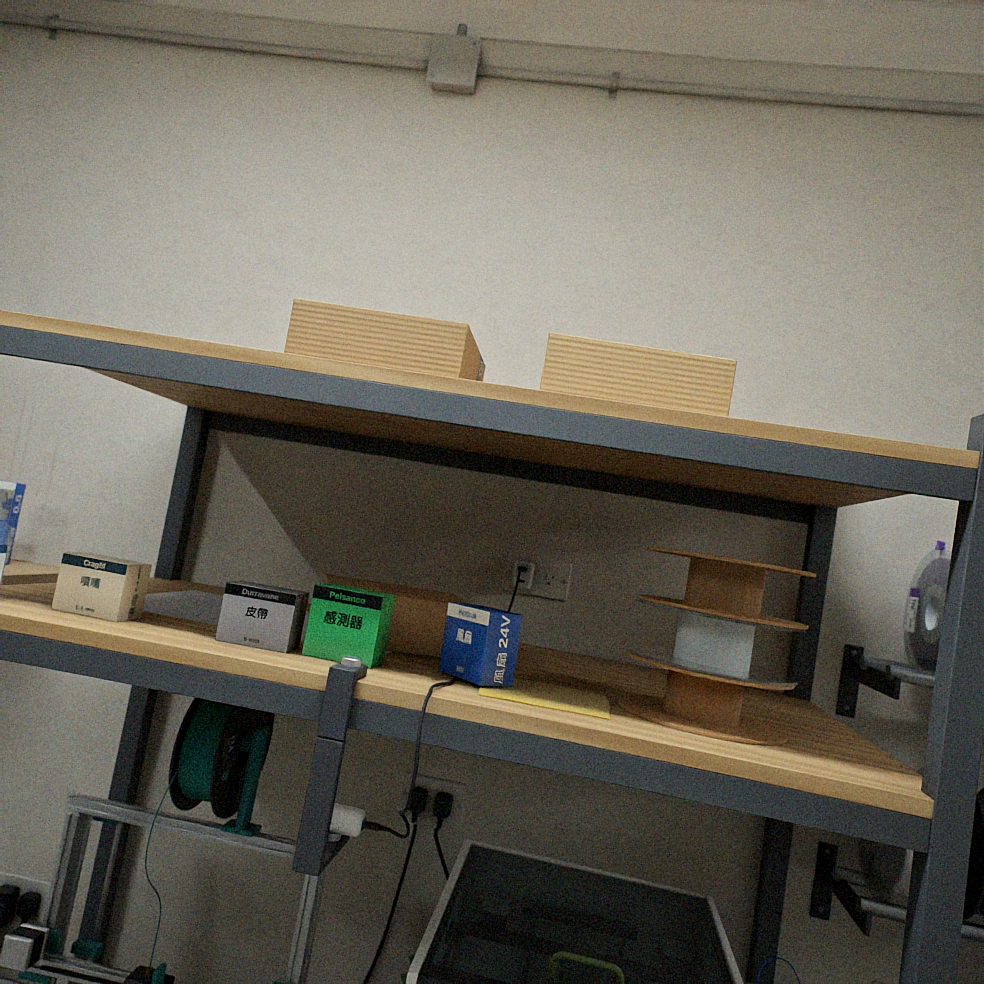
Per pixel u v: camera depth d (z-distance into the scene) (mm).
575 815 1405
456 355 916
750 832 1368
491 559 1457
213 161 1584
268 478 1521
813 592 1337
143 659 885
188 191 1586
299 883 1454
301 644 1023
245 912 1462
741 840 1369
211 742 1146
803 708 1226
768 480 1138
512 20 1509
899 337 1400
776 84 1461
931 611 1258
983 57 1403
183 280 1573
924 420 1385
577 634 1428
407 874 1432
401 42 1555
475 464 1444
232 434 1536
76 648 895
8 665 1554
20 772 1535
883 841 780
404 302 1515
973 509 792
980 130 1411
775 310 1430
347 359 927
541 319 1480
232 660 873
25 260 1616
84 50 1635
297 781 1469
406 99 1545
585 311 1471
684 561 1415
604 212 1481
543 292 1484
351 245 1536
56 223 1615
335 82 1566
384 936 1416
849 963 1335
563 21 1494
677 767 808
